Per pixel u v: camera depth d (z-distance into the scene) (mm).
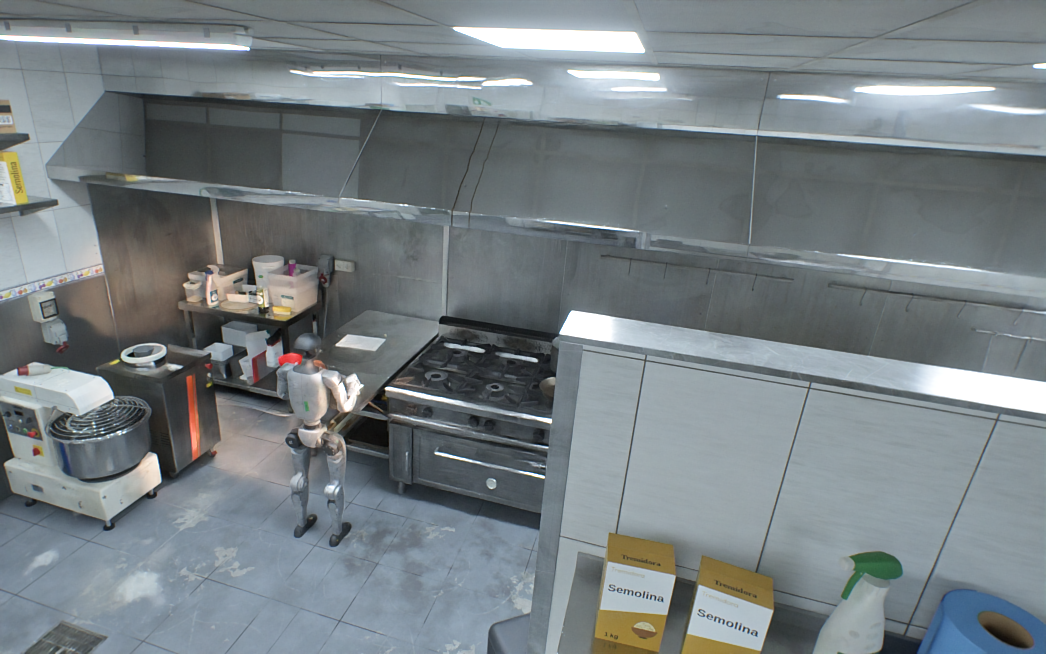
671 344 976
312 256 4791
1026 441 839
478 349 4161
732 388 942
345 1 1414
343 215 4576
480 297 4267
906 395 862
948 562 933
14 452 3500
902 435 888
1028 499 865
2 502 3594
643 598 946
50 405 3290
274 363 4750
